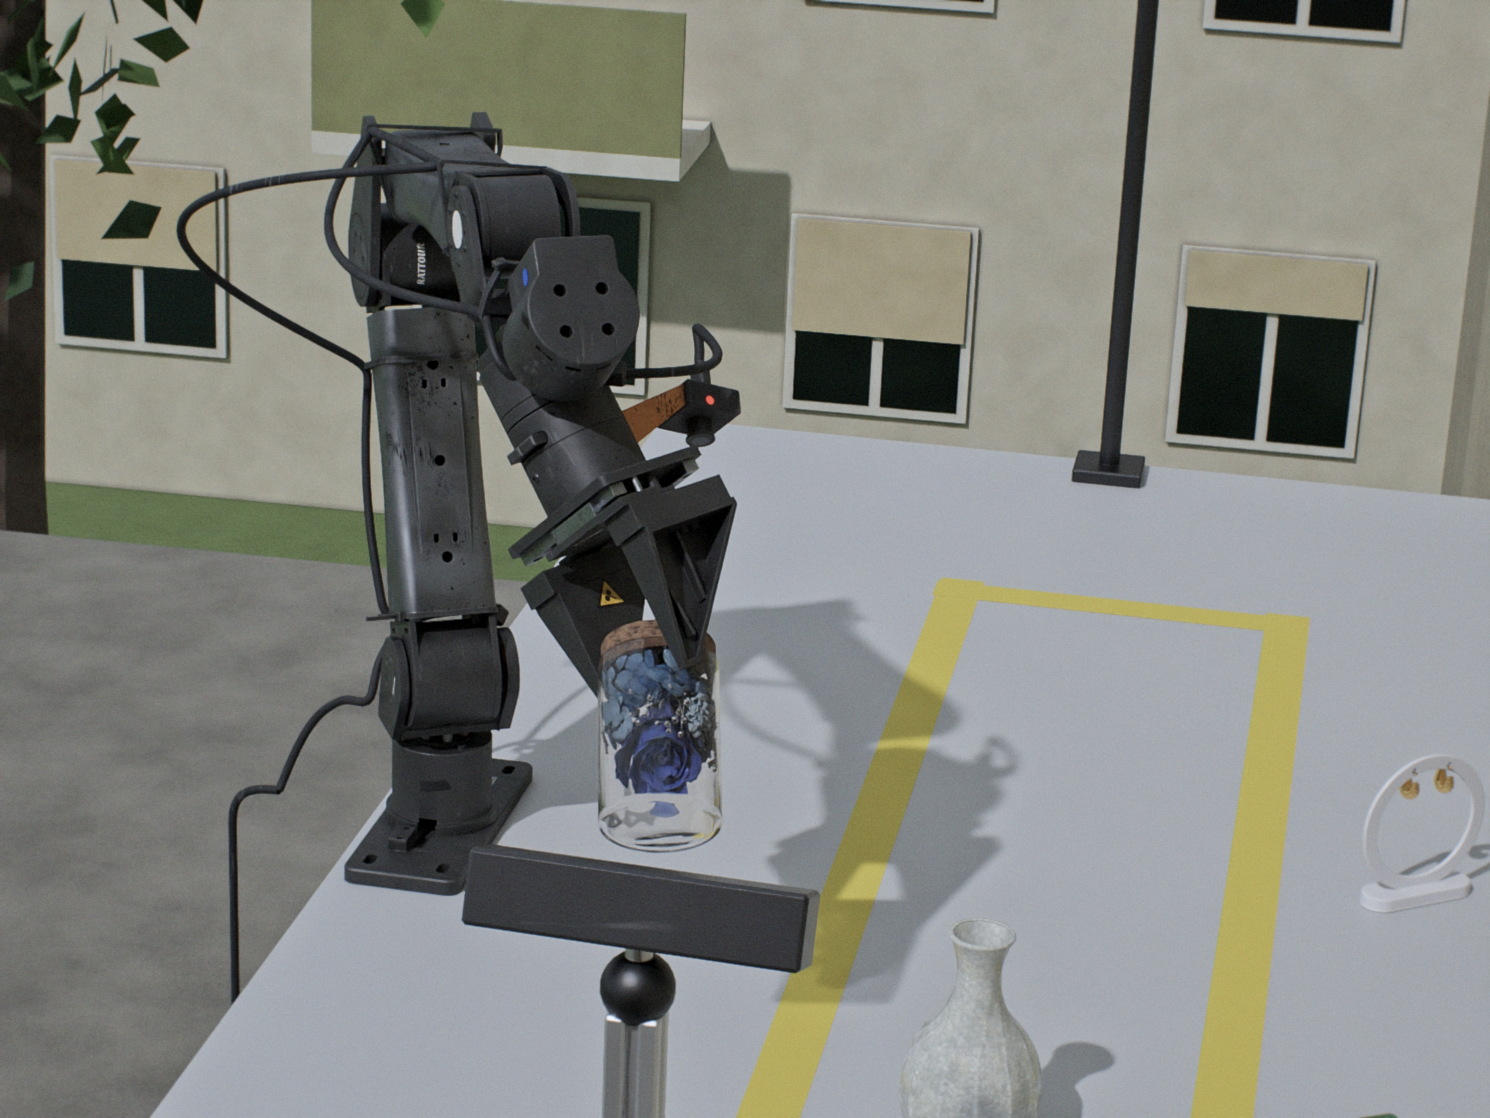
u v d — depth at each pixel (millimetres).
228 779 3852
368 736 3992
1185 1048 1806
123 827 3712
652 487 1663
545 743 2177
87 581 4462
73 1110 3101
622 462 1694
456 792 2002
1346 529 2668
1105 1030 1822
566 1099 1724
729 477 2730
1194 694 2309
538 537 1707
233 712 4046
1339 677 2352
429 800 2002
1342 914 1977
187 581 4479
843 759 2172
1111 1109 1737
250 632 4306
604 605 1731
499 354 1696
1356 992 1879
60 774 3845
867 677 2314
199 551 4595
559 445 1692
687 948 1109
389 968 1858
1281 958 1917
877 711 2255
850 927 1933
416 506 1959
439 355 1960
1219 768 2184
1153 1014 1843
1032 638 2401
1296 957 1919
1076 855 2043
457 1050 1770
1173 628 2433
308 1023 1792
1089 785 2148
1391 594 2524
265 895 3561
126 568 4517
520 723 2208
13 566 4506
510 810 2065
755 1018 1819
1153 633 2421
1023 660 2358
